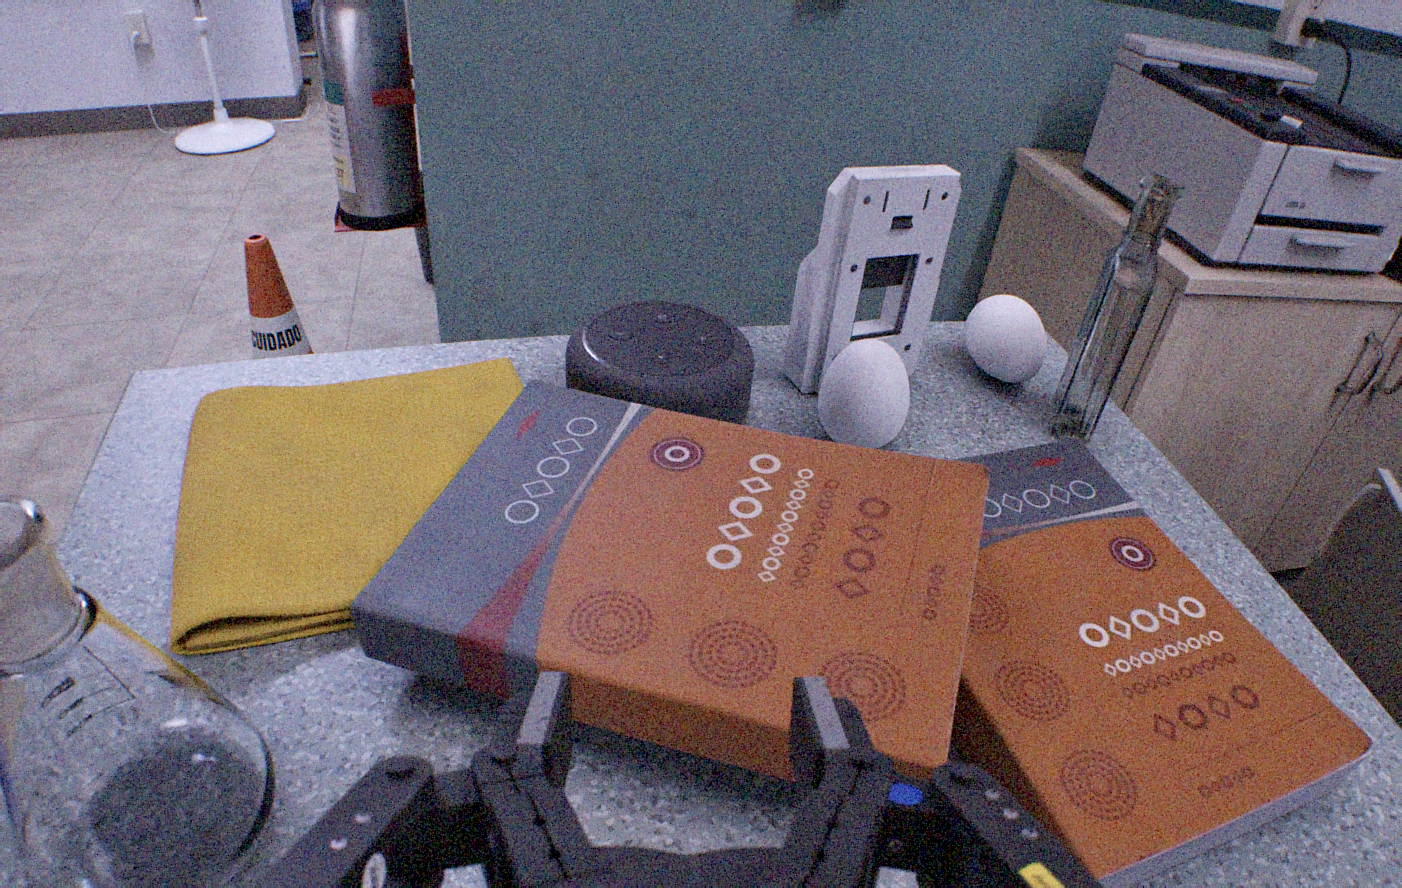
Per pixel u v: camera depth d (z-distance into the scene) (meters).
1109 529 0.401
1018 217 1.502
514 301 1.445
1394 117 1.612
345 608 0.339
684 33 1.212
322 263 2.433
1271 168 1.054
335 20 1.240
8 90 2.942
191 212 2.637
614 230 1.405
